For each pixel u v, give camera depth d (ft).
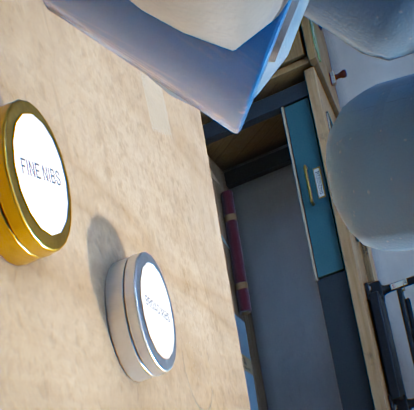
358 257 9.118
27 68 1.210
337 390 10.283
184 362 1.583
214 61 0.175
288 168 11.127
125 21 0.179
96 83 1.475
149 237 1.557
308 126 9.290
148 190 1.617
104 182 1.400
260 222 11.117
